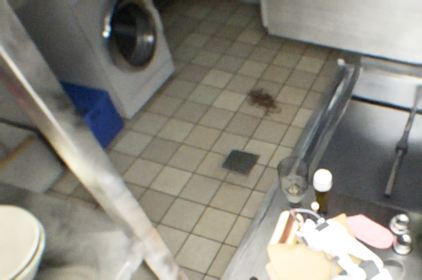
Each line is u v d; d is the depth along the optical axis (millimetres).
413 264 957
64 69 2331
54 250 600
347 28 693
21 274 526
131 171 2294
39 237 556
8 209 557
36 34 2162
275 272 892
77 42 2106
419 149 1360
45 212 640
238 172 2292
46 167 2159
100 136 2327
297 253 913
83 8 1977
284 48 3019
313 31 719
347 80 1455
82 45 2112
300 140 1202
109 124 2373
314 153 1163
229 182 2256
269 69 2866
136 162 2334
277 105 2640
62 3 1918
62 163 2327
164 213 2125
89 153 454
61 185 2229
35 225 539
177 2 3396
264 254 969
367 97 1494
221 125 2523
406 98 1440
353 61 1430
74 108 418
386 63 1400
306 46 3037
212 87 2742
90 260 590
